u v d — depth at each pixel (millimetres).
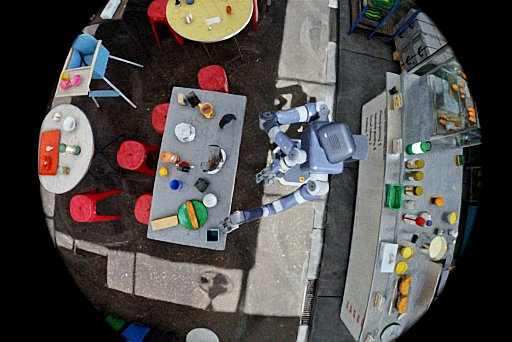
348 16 2482
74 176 1410
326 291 2159
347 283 2030
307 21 2434
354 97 2375
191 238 1426
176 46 2311
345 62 2411
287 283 2145
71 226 2054
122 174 2148
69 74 1480
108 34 2282
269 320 2096
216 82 1836
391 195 1455
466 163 2405
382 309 1371
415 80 1521
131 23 2310
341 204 2254
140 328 1922
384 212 1444
